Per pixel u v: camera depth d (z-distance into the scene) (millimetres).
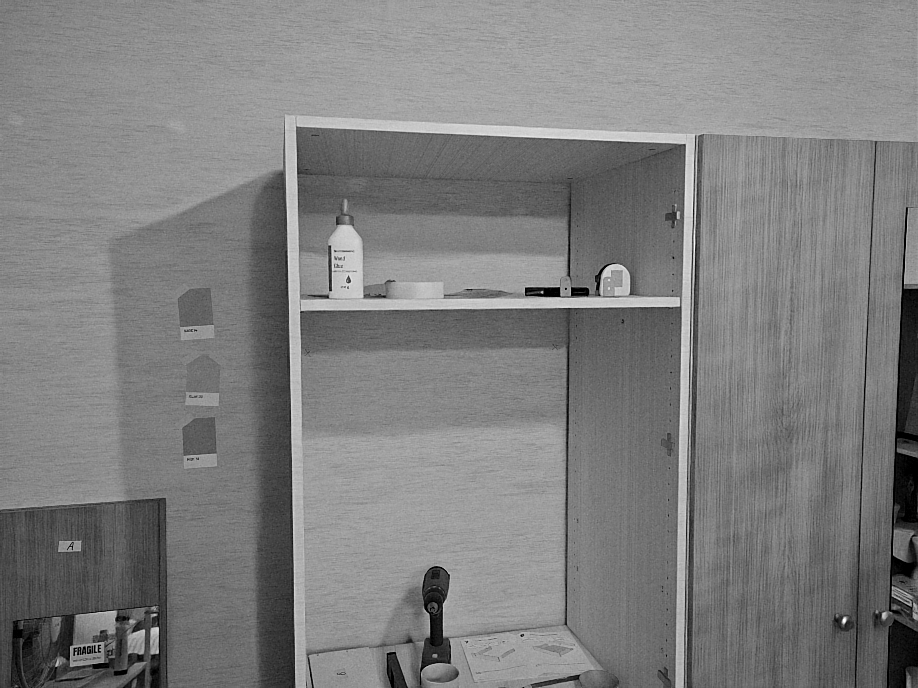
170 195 1767
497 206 1954
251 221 1814
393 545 1959
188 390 1809
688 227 1435
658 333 1537
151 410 1794
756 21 2086
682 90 2051
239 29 1775
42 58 1685
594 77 1989
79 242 1730
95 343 1754
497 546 2027
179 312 1791
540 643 1954
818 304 1492
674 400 1481
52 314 1729
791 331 1483
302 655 1324
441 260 1931
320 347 1875
